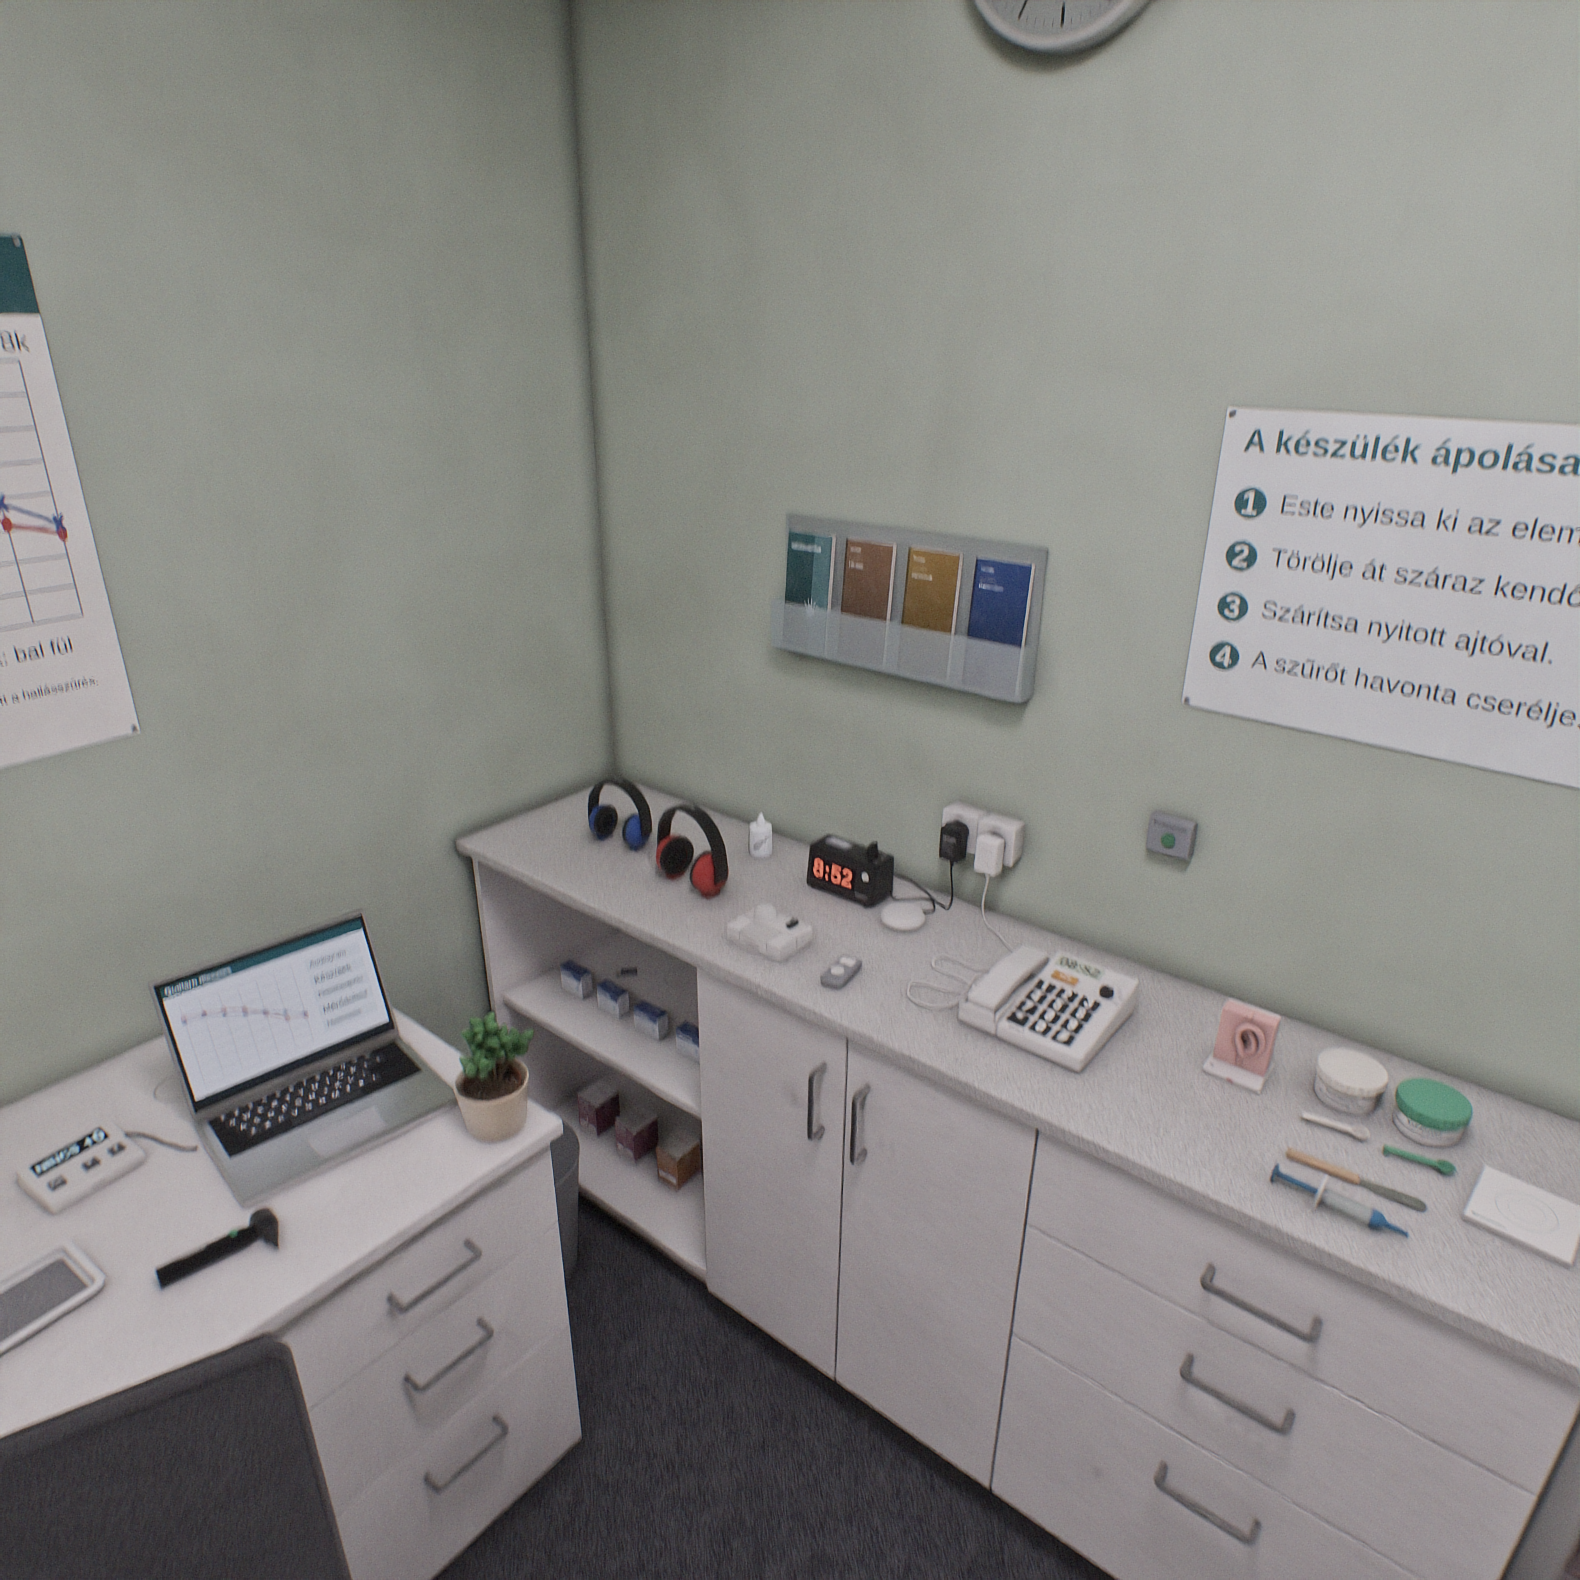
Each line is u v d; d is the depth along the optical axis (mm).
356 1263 1383
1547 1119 1414
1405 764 1419
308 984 1704
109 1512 1021
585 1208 2435
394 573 1939
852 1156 1652
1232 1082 1483
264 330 1657
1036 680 1734
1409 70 1192
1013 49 1456
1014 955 1676
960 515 1730
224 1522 1088
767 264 1816
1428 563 1328
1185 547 1517
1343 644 1420
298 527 1780
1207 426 1448
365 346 1789
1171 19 1325
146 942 1758
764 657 2098
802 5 1631
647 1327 2143
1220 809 1602
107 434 1527
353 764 1974
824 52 1632
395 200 1763
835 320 1766
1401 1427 1231
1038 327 1554
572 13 1914
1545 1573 1624
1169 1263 1374
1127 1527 1571
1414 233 1236
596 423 2197
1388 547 1351
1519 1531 1176
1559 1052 1404
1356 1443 1277
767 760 2180
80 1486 998
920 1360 1760
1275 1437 1350
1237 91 1305
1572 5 1089
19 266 1393
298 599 1812
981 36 1477
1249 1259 1295
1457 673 1344
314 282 1697
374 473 1860
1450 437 1273
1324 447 1362
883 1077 1608
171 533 1628
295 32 1579
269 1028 1666
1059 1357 1553
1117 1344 1473
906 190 1617
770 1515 1798
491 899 2268
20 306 1405
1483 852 1391
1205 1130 1397
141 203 1485
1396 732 1411
